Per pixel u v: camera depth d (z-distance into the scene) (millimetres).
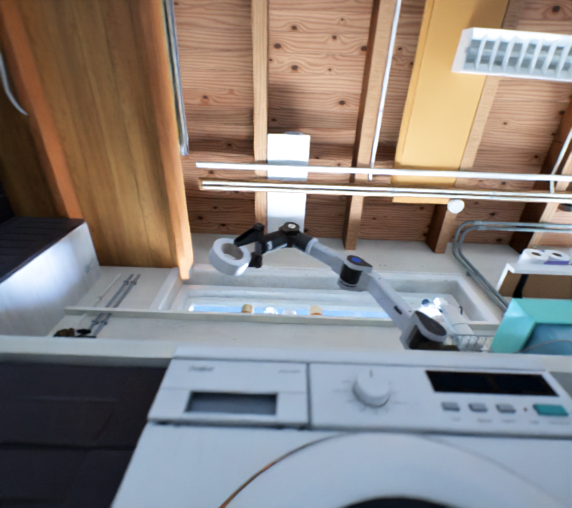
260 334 1443
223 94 1852
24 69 1320
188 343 590
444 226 2058
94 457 433
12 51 1273
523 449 401
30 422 472
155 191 1656
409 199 1972
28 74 1341
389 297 851
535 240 2097
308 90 1836
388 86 1819
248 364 492
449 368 499
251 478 331
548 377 490
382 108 1725
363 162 1865
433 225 2181
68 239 1508
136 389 525
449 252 2177
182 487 352
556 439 420
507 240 2289
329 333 1463
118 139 1530
